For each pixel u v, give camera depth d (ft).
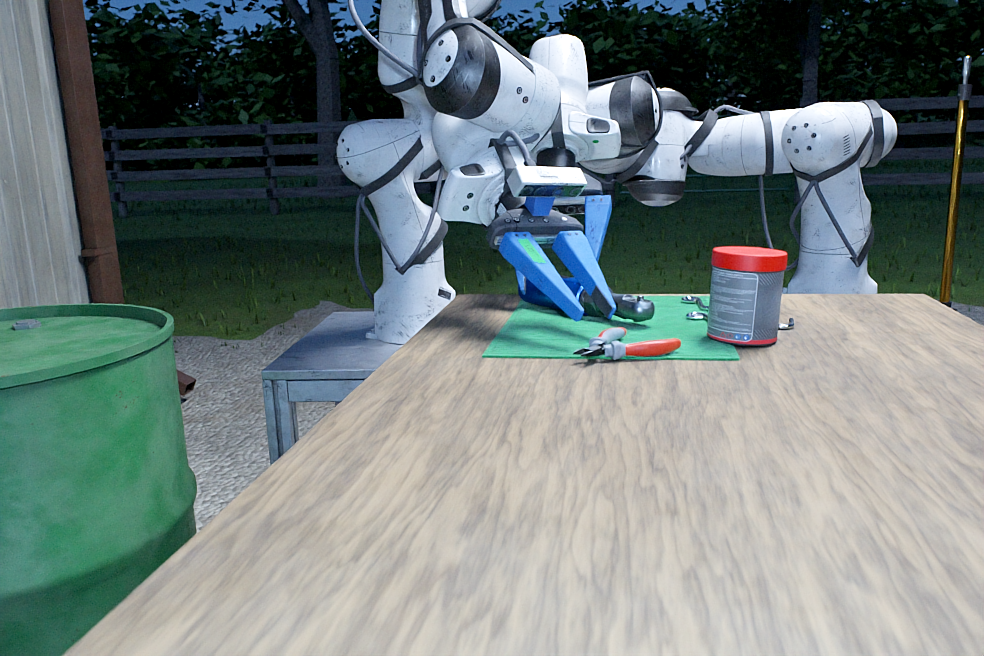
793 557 1.425
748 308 2.767
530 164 3.033
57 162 9.623
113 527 3.264
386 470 1.865
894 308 3.335
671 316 3.295
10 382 2.901
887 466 1.792
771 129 4.698
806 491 1.682
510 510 1.643
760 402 2.242
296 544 1.533
